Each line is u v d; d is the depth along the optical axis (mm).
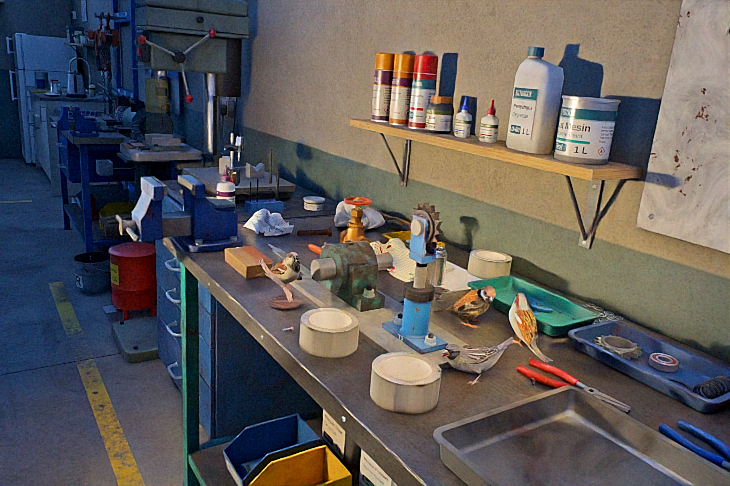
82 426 2265
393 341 1068
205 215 1522
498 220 1588
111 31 4746
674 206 1163
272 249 1576
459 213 1716
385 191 2018
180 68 2605
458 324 1191
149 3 2448
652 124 1204
